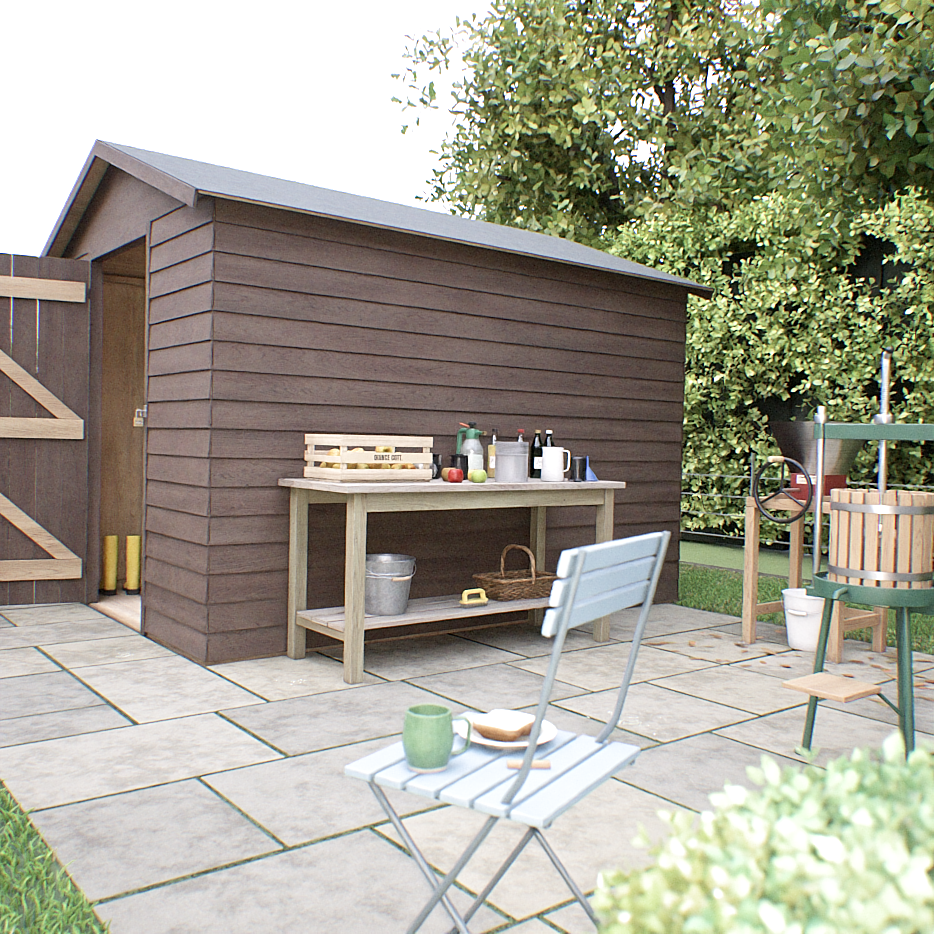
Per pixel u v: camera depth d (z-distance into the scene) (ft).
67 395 17.038
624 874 2.712
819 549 10.037
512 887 6.706
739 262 30.937
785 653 14.593
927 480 25.356
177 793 8.314
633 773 9.098
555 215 32.028
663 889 2.314
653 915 2.340
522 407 16.387
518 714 5.505
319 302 13.837
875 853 2.206
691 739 10.197
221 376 12.925
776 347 28.180
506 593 14.449
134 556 18.402
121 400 20.140
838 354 26.092
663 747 9.904
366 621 12.693
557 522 17.020
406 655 13.841
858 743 10.185
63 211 17.280
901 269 26.303
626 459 18.109
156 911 6.245
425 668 13.081
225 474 13.005
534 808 4.410
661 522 18.859
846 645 15.297
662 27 35.352
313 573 13.935
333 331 14.002
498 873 5.761
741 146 32.843
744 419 29.718
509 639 15.146
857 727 10.773
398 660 13.515
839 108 13.630
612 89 35.879
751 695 12.058
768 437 28.550
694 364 30.330
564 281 16.906
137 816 7.793
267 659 13.389
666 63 34.797
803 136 17.153
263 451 13.348
